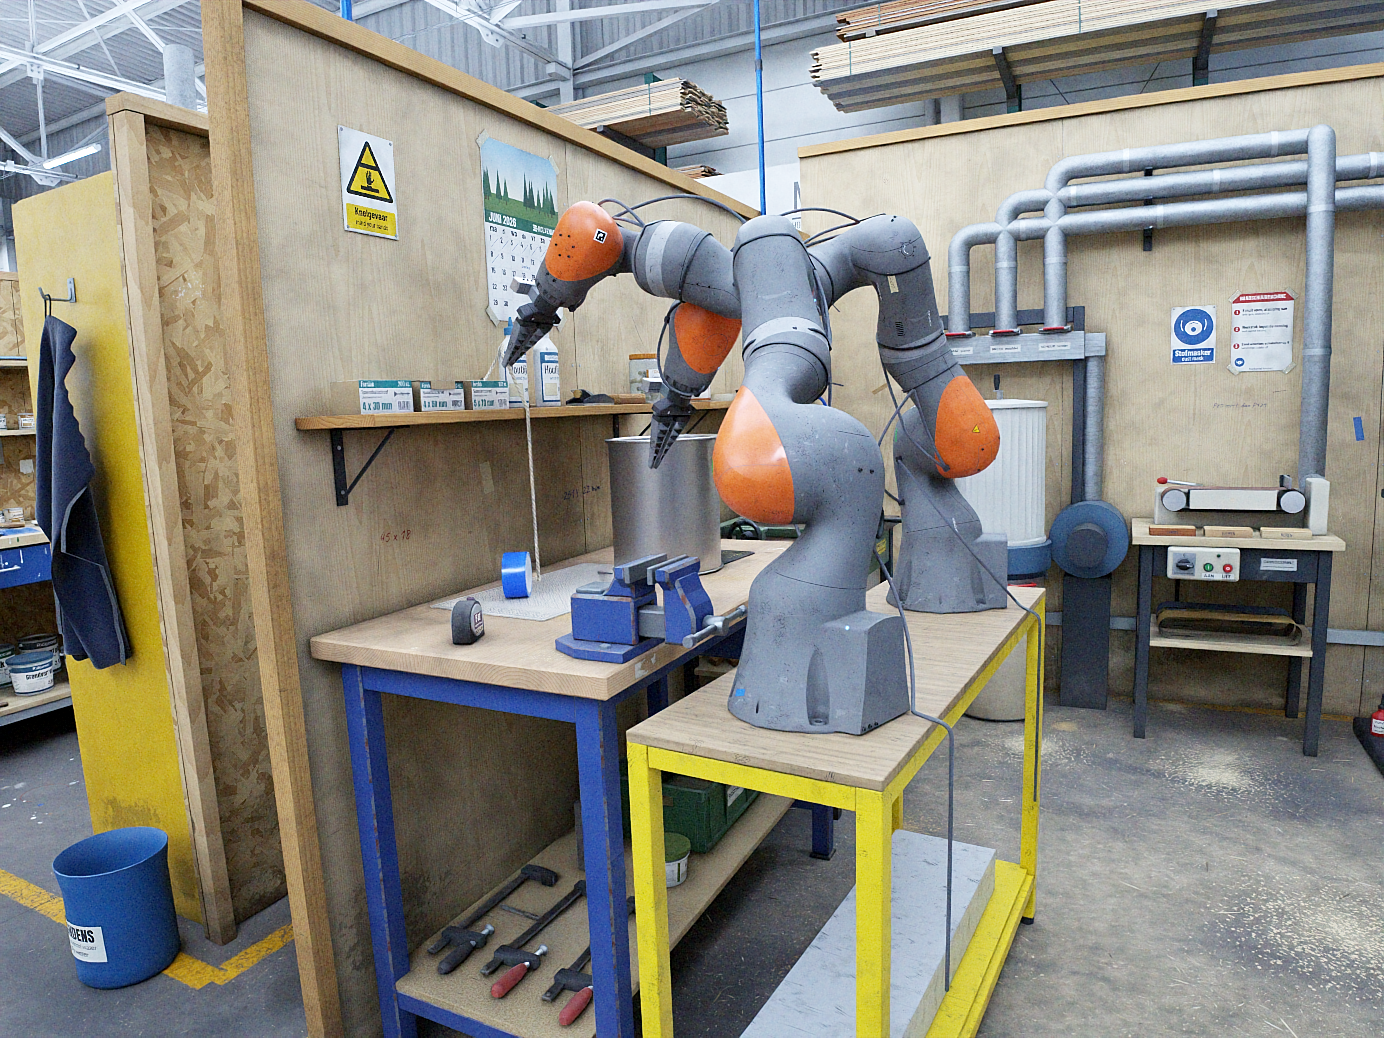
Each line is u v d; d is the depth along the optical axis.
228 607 2.186
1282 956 1.908
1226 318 3.305
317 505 1.607
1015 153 3.562
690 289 1.541
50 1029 1.811
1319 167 2.915
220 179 1.410
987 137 3.601
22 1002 1.900
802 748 1.142
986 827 2.603
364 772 1.617
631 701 2.670
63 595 2.089
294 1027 1.827
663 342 2.793
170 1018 1.854
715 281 1.531
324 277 1.603
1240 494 3.049
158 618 2.106
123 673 2.214
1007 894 1.981
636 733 1.222
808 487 1.183
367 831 1.637
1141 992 1.829
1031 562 3.314
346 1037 1.684
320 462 1.610
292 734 1.543
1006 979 1.904
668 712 1.298
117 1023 1.835
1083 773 2.937
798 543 1.270
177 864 2.228
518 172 2.102
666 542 1.992
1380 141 2.997
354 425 1.490
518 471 2.144
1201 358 3.361
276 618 1.509
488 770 2.068
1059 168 3.349
